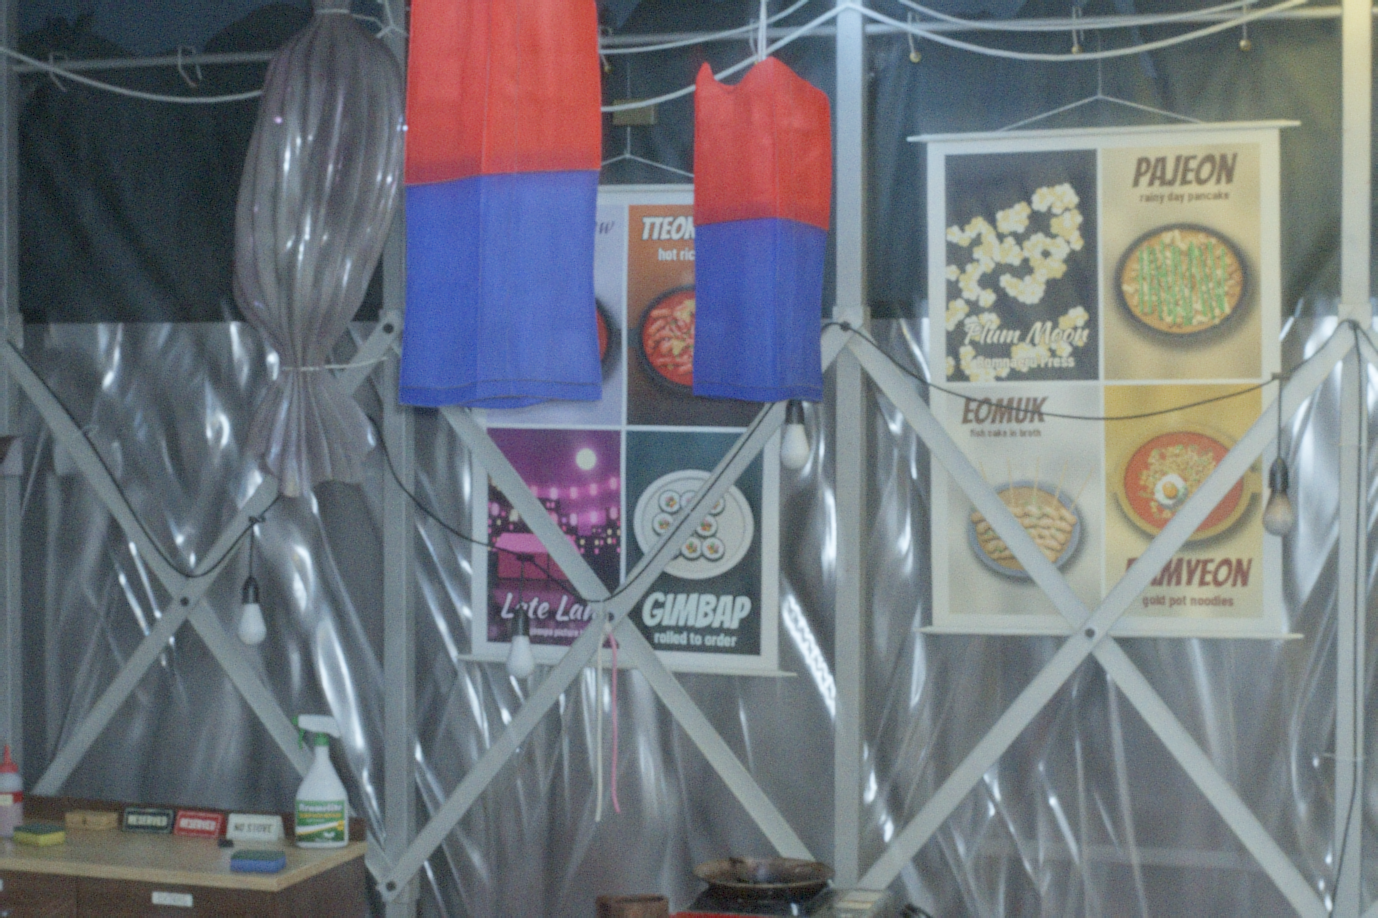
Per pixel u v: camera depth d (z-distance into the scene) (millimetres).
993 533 4732
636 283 4938
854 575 4766
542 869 5362
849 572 4769
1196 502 4542
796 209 4101
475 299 2999
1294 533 5948
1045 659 6148
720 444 4899
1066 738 6139
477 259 2993
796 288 4102
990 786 6203
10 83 5334
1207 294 4596
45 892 4822
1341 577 4482
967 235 4731
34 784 7452
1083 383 4670
